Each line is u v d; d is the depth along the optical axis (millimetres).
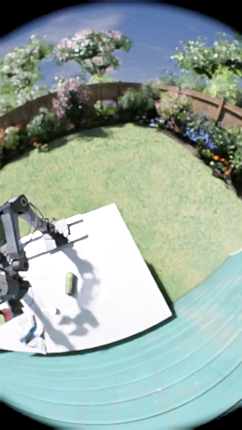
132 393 131
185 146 3025
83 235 741
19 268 323
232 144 1609
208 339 297
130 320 516
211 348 229
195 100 2311
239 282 575
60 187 2042
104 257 701
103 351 572
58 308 527
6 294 216
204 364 166
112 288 610
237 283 586
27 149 3282
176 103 2397
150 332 680
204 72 1748
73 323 490
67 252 710
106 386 188
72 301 559
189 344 340
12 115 2189
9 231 321
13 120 2373
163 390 116
